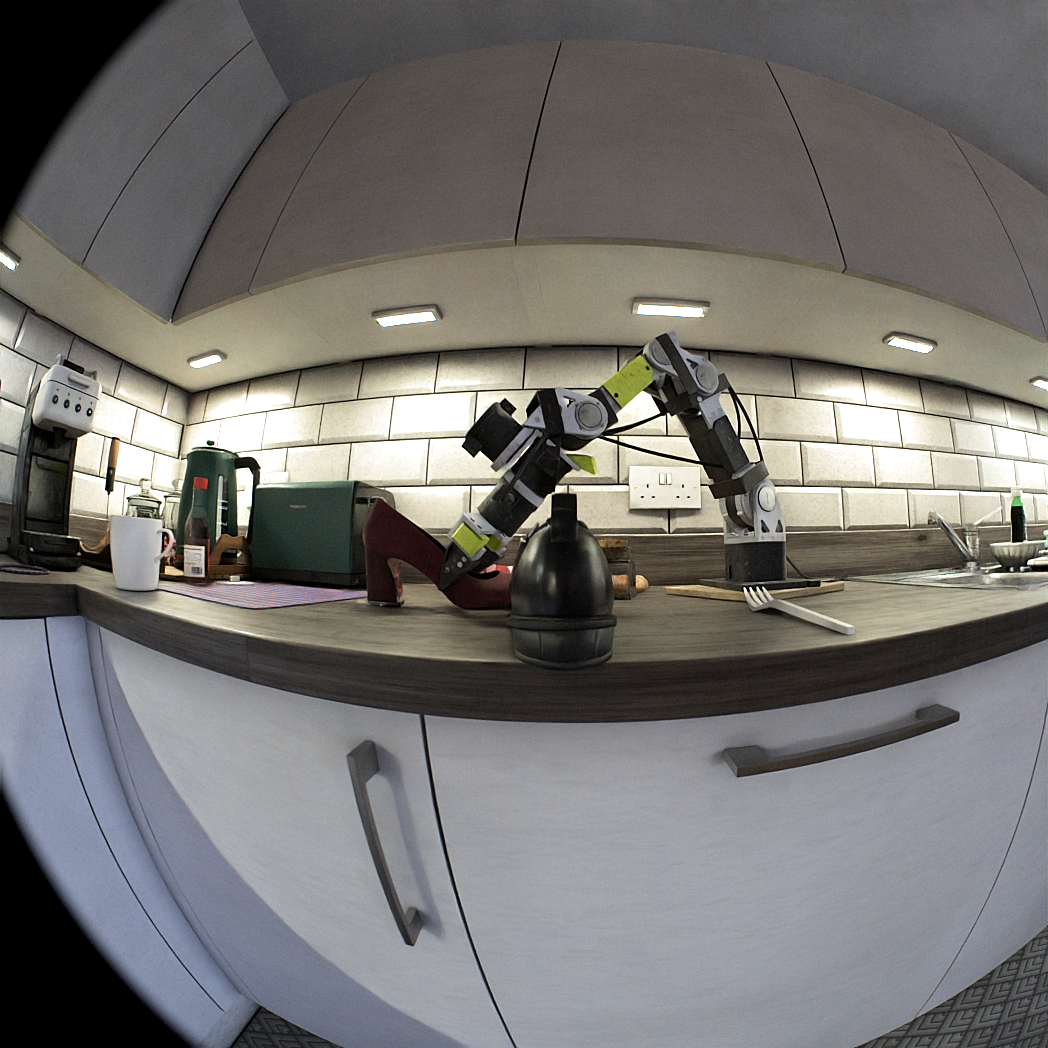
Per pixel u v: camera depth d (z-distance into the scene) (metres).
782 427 0.921
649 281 0.664
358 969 0.195
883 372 0.973
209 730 0.217
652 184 0.541
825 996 0.233
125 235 0.233
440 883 0.228
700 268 0.624
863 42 0.608
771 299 0.703
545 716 0.232
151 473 0.651
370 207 0.500
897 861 0.260
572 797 0.248
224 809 0.206
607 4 0.598
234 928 0.170
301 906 0.202
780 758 0.237
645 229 0.529
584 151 0.540
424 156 0.518
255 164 0.492
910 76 0.675
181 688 0.217
